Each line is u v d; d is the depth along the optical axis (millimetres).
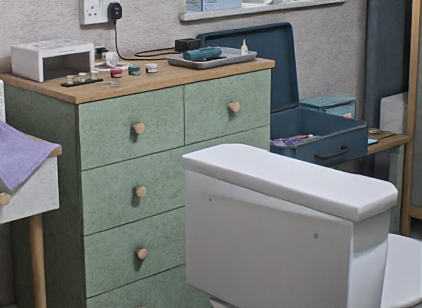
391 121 3508
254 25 3133
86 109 2164
